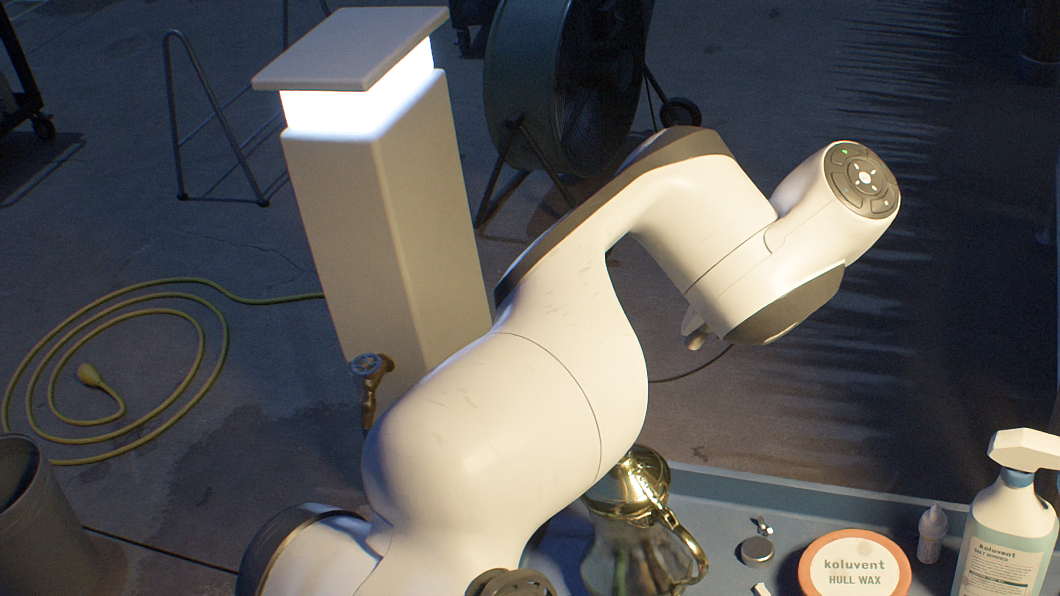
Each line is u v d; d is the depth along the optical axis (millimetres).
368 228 1642
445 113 1733
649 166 744
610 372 596
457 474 509
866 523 1301
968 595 1172
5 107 3536
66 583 1973
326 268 1721
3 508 2008
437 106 1699
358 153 1539
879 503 1273
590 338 599
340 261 1704
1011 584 1134
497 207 3211
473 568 518
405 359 1840
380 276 1711
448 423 517
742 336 789
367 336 1818
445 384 536
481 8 3996
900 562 1199
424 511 511
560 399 561
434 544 518
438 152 1736
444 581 511
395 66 1557
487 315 2061
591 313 614
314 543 534
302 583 516
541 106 2768
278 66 1481
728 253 763
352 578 513
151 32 4553
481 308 2027
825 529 1298
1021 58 3940
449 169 1789
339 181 1584
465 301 1948
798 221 770
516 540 548
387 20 1597
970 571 1145
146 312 2814
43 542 1882
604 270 656
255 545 538
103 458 2365
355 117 1511
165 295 2876
